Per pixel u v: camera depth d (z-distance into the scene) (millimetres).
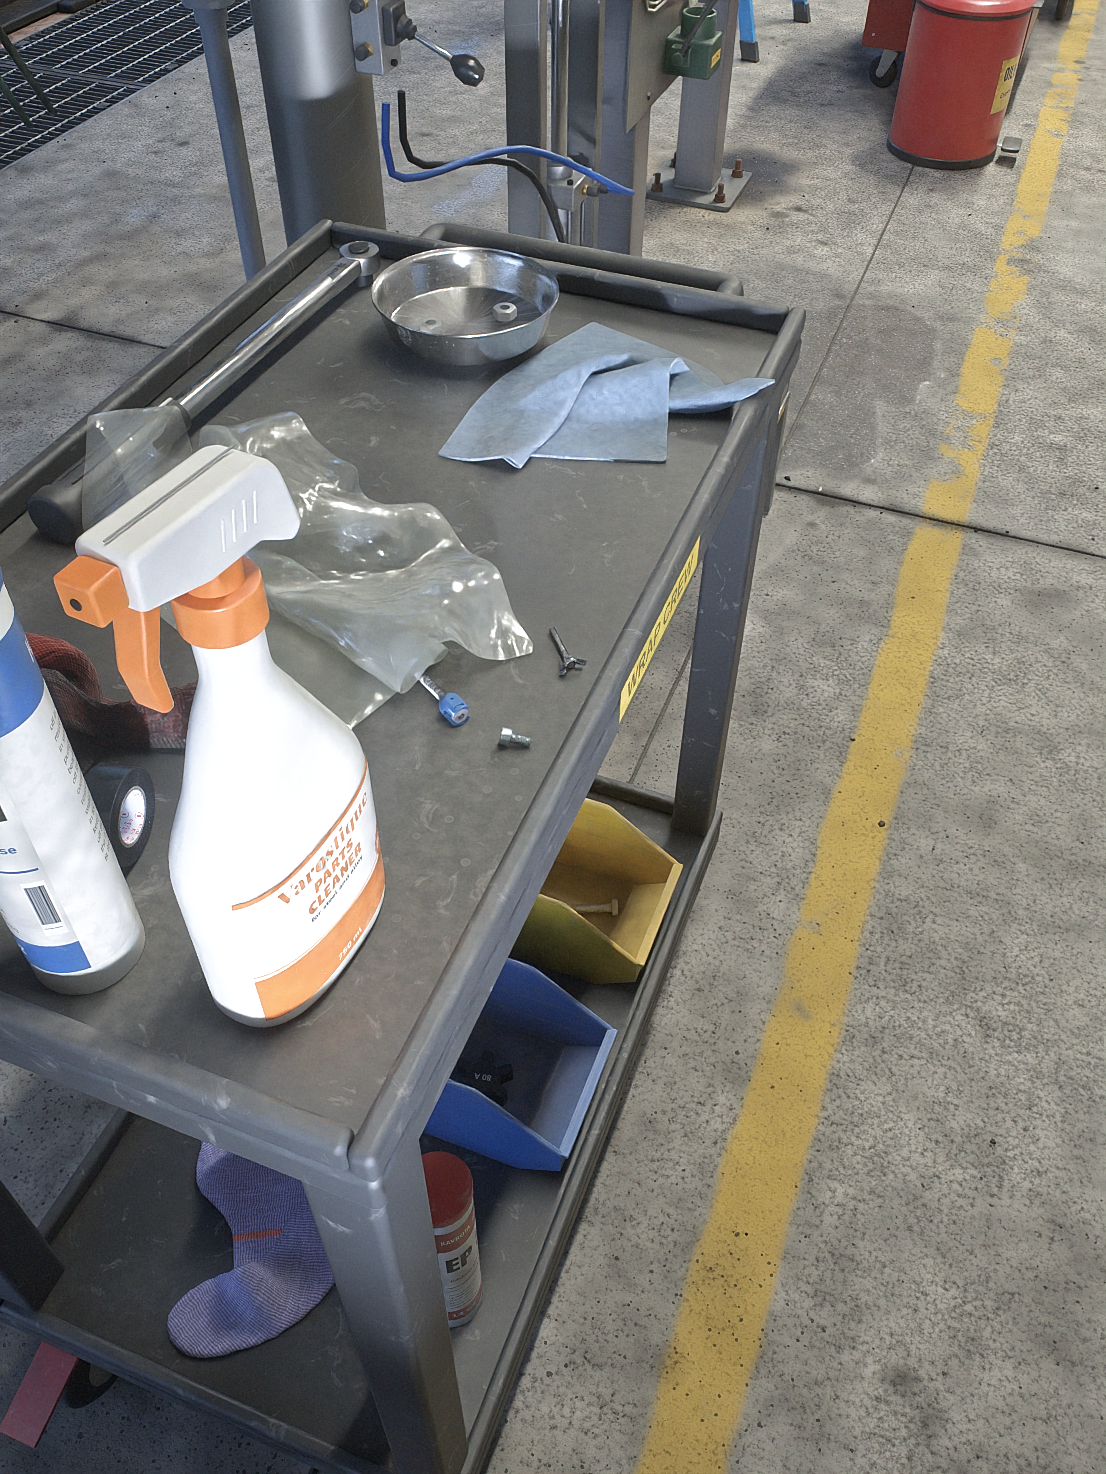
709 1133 1415
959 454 2384
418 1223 627
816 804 1761
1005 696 1919
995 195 3225
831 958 1581
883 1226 1342
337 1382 1046
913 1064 1478
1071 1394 1227
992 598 2084
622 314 1035
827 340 2687
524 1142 1130
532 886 630
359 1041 560
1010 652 1990
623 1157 1394
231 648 441
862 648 1993
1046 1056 1487
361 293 1057
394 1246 595
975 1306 1285
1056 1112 1436
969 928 1615
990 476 2334
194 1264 1113
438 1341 755
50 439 2391
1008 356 2647
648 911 1358
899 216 3130
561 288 1057
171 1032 562
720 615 1192
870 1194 1367
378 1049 557
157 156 3352
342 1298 674
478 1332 1075
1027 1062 1481
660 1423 1206
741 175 3261
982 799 1771
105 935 556
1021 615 2054
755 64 3903
